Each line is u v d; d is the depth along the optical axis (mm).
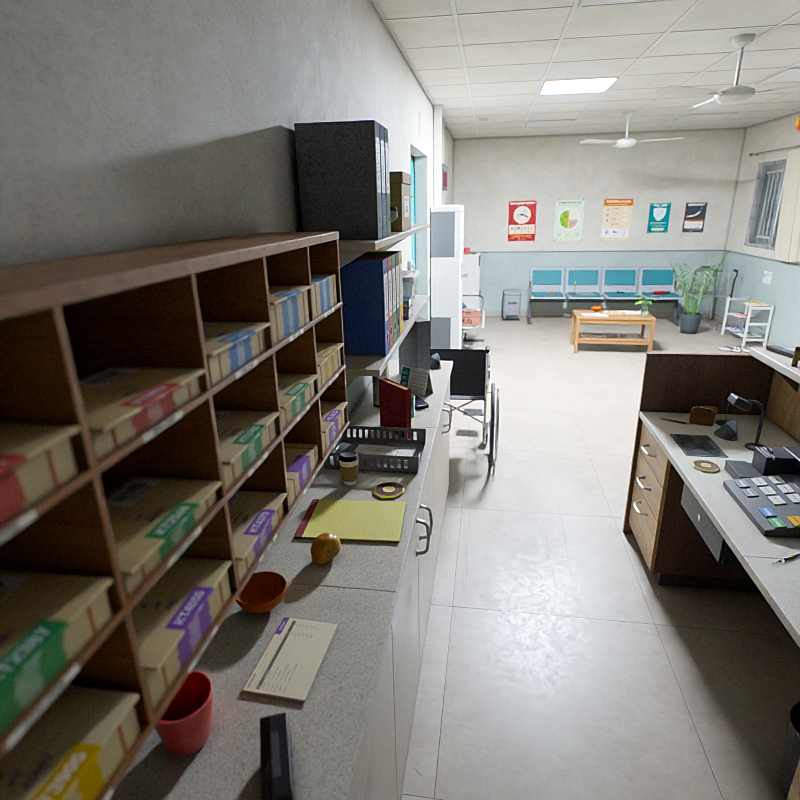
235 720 1009
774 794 1749
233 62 1271
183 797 879
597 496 3530
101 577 594
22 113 707
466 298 8502
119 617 596
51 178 757
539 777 1815
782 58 3905
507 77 4318
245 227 1362
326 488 1831
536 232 8575
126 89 905
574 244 8551
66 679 521
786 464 2084
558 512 3358
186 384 728
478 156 8338
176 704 996
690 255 8355
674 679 2175
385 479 1882
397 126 3470
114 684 648
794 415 2526
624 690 2131
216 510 807
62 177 776
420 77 4256
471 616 2528
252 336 932
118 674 642
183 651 745
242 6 1307
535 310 8978
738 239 7830
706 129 7778
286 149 1616
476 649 2341
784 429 2606
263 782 804
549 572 2817
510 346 7240
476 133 7770
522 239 8640
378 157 1647
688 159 7935
